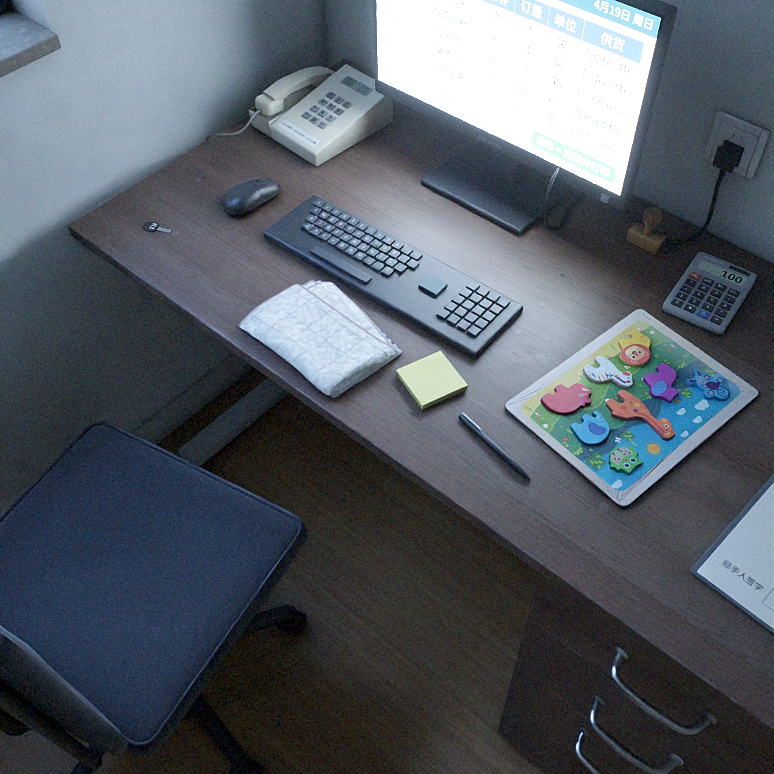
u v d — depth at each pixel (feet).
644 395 4.198
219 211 5.108
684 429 4.069
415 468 3.973
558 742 4.899
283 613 5.824
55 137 4.924
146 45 5.072
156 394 6.779
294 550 4.771
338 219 4.959
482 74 4.631
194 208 5.127
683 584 3.602
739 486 3.896
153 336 6.412
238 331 4.511
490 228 4.991
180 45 5.257
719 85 4.424
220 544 4.746
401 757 5.494
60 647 4.352
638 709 4.010
